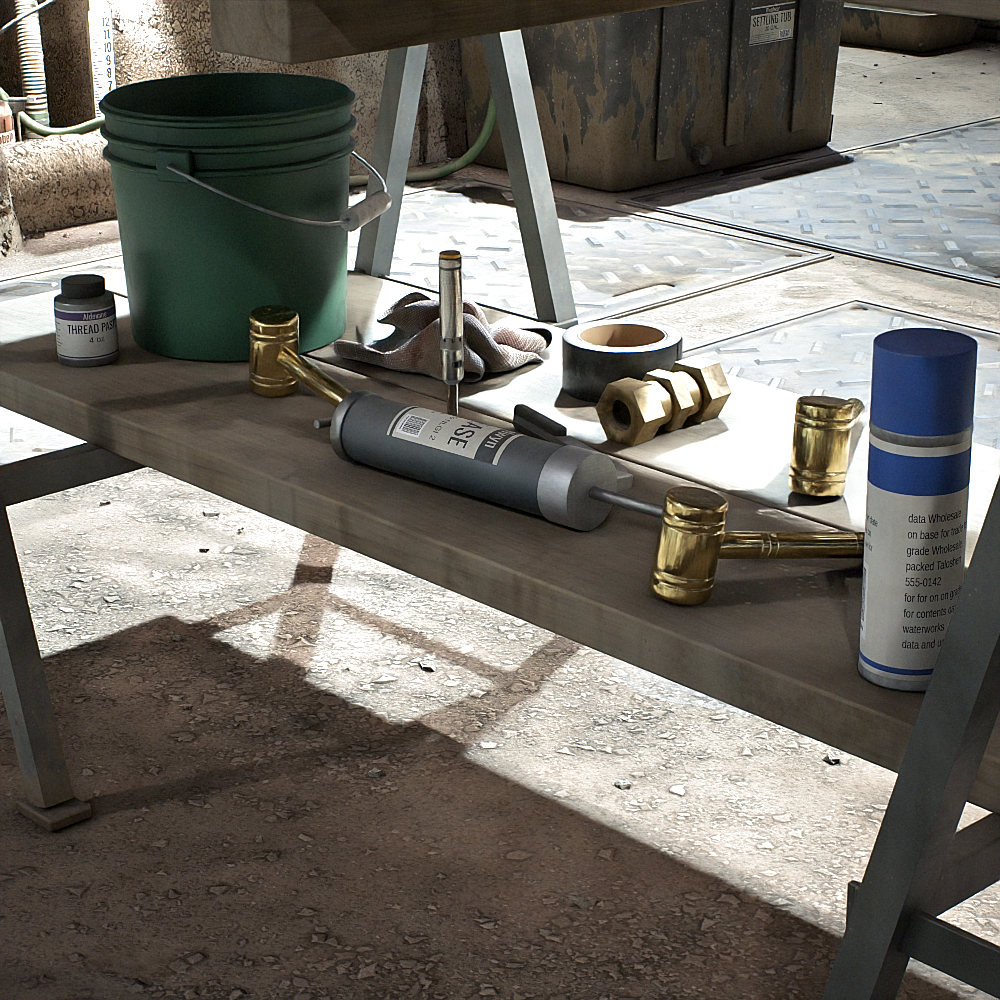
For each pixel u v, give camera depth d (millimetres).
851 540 1696
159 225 2196
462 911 1935
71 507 2866
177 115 2354
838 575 1703
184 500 2887
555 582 1697
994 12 1066
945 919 1913
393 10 1560
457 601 2568
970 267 3898
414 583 2619
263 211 2143
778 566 1721
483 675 2381
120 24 4590
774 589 1679
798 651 1575
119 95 2288
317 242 2229
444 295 1973
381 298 2450
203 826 2082
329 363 2236
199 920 1928
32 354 2270
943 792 1280
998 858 1409
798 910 1928
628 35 4366
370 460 1911
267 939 1898
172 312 2227
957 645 1247
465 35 1609
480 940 1892
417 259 3998
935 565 1479
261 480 1935
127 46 4588
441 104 4782
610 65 4382
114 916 1936
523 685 2357
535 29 4499
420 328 2249
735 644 1587
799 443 1842
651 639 1625
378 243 2694
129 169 2187
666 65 4445
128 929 1916
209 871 2005
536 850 2031
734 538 1658
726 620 1626
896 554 1480
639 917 1922
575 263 3958
